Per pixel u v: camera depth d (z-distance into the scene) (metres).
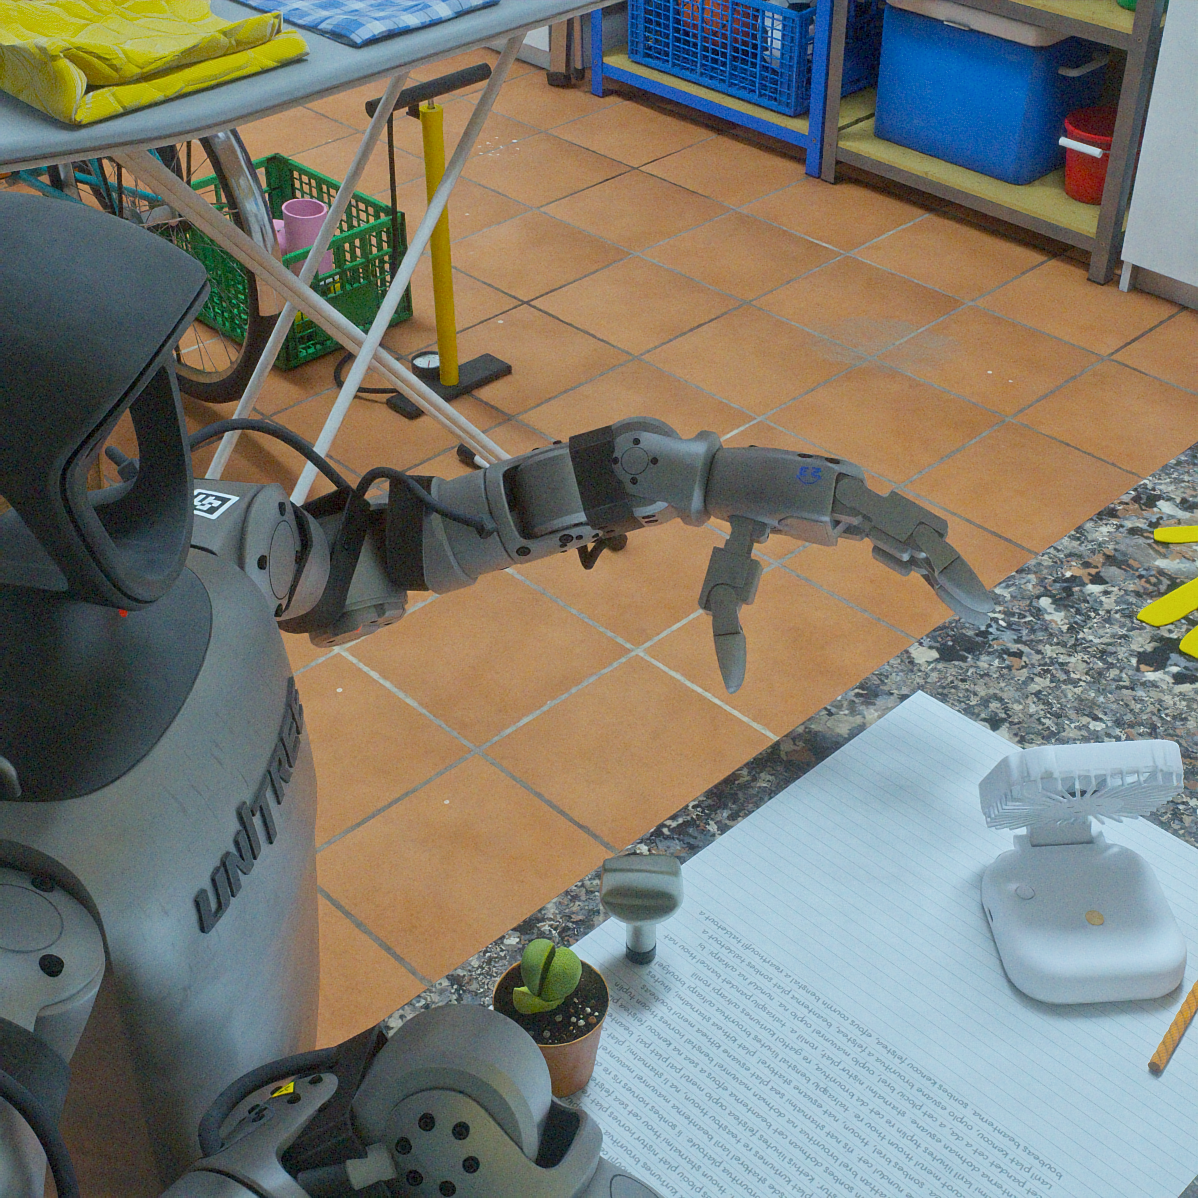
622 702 2.397
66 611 0.638
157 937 0.644
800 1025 0.849
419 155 3.933
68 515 0.579
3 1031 0.541
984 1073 0.825
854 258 3.495
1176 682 1.057
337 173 3.856
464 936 2.057
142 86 1.810
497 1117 0.513
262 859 0.707
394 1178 0.517
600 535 0.984
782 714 2.374
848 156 3.723
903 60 3.598
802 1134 0.798
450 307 2.979
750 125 3.892
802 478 0.920
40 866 0.617
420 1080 0.514
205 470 2.881
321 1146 0.513
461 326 3.278
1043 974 0.847
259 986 0.724
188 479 0.660
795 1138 0.797
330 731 2.353
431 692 2.417
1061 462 2.880
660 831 0.958
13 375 0.545
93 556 0.596
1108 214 3.310
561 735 2.343
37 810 0.623
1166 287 3.333
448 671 2.454
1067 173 3.467
